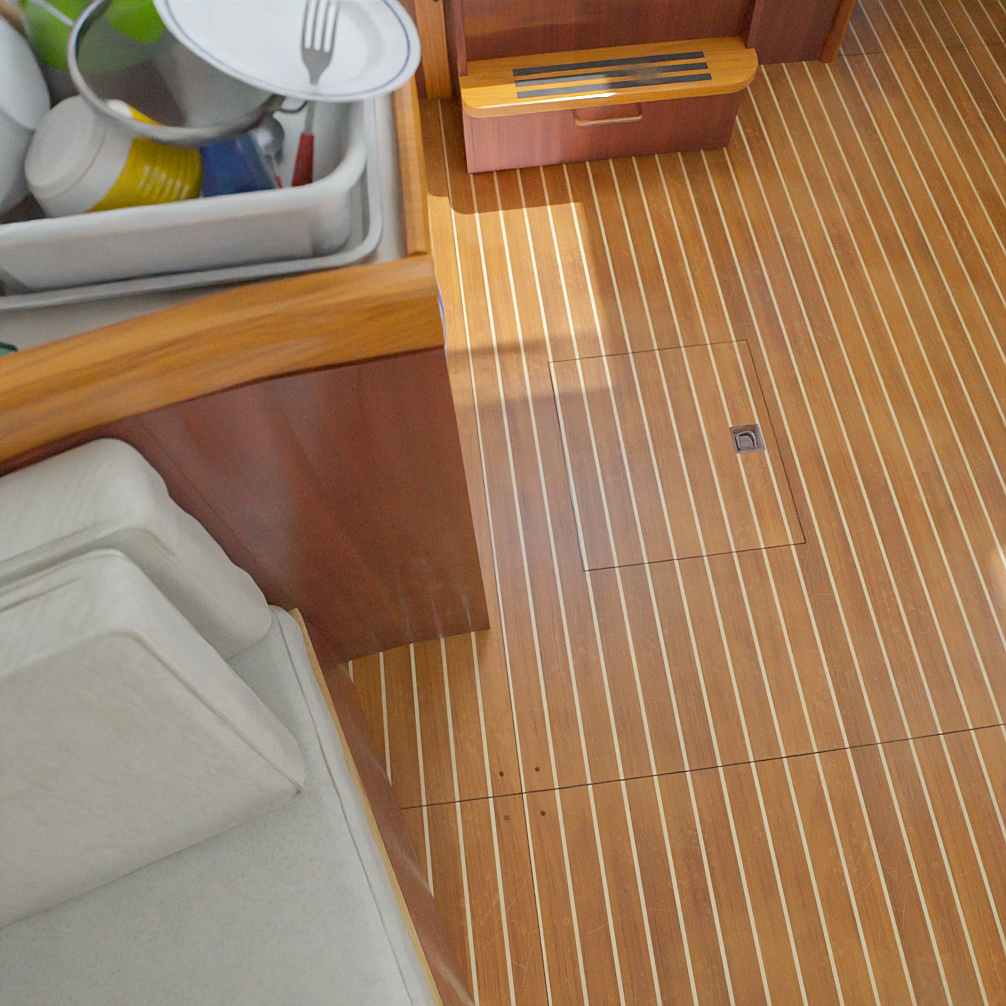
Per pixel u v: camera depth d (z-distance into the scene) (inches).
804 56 80.68
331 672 48.34
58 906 35.33
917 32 82.80
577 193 74.51
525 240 72.39
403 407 29.97
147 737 26.80
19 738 23.97
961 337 67.20
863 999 48.09
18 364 23.68
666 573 59.47
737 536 60.50
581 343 67.78
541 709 55.72
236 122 22.84
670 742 54.61
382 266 24.81
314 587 43.72
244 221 24.20
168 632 25.03
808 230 72.17
